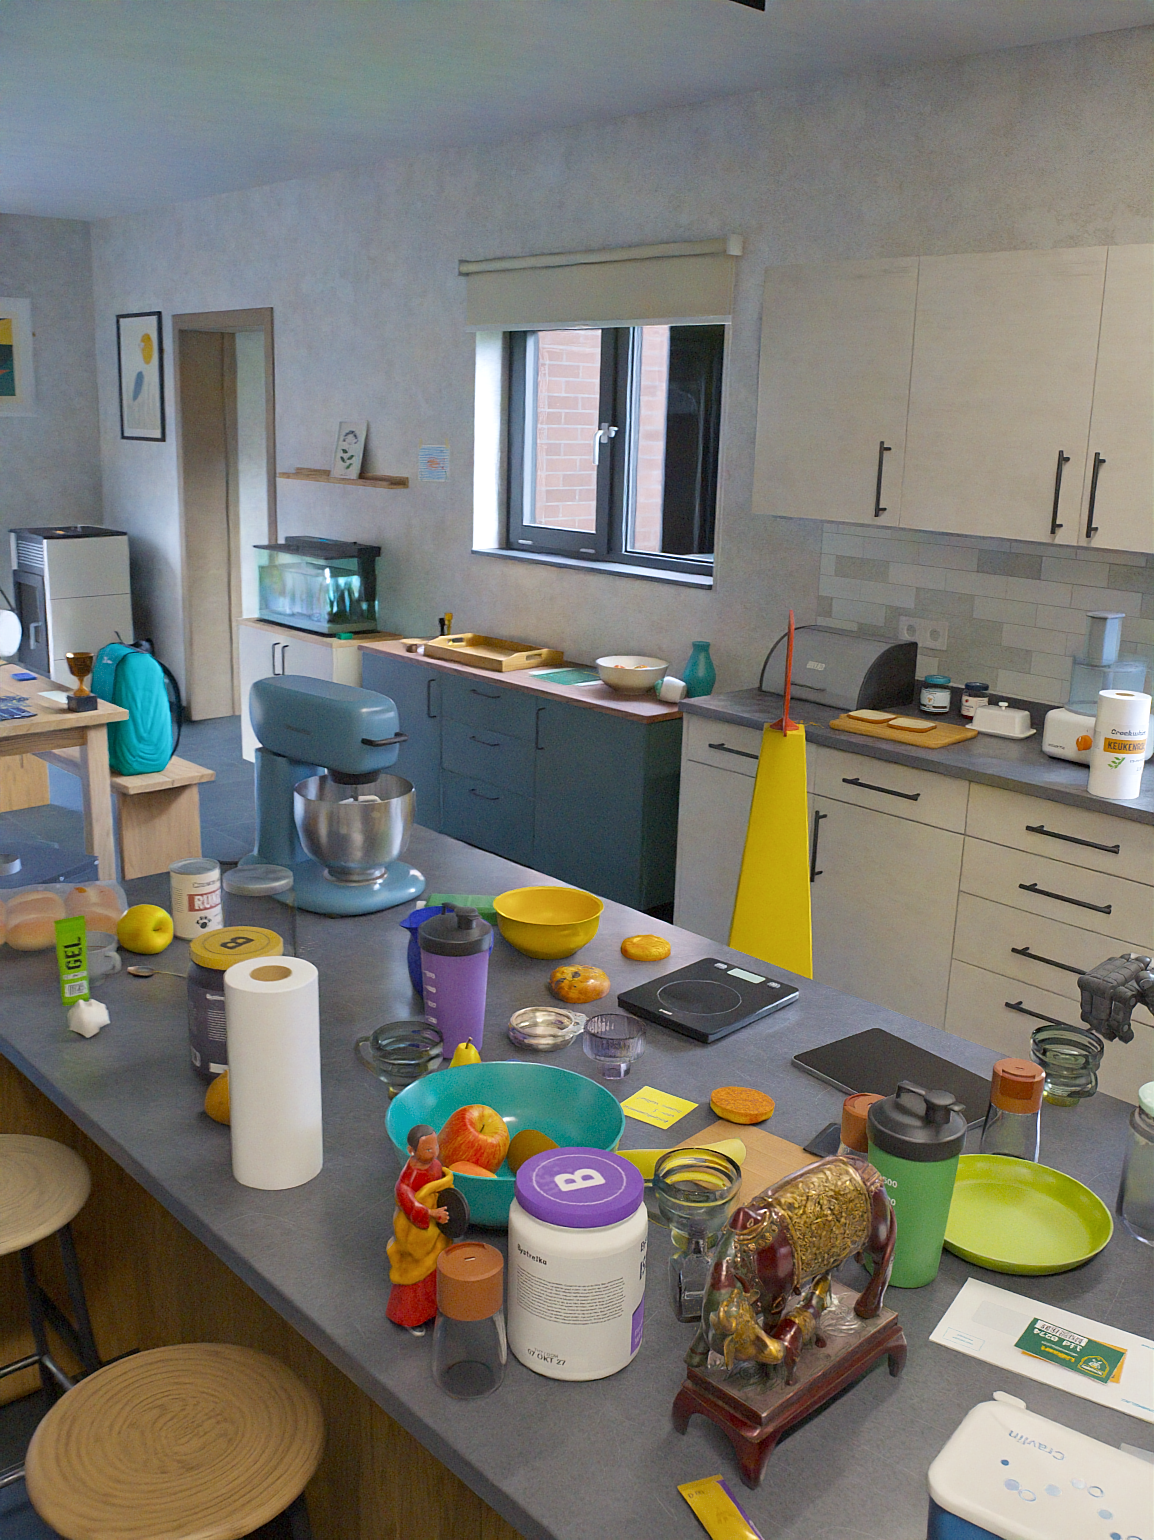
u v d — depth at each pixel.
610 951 2.151
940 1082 1.733
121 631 7.662
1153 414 3.142
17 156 5.658
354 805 2.222
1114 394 3.204
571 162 4.880
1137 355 3.148
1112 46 3.412
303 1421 1.507
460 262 5.334
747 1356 1.051
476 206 5.291
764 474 4.012
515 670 5.061
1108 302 3.179
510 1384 1.184
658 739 4.447
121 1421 1.498
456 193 5.366
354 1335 1.241
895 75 3.879
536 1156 1.235
